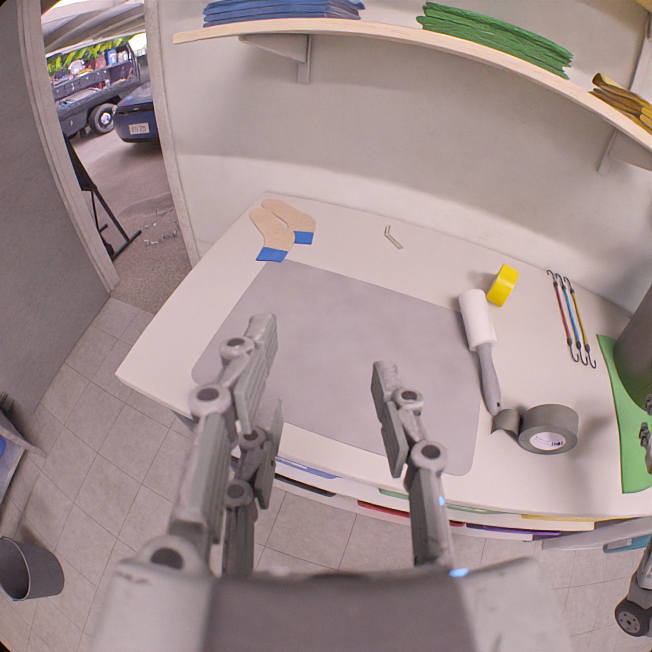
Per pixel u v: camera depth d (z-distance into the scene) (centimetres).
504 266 55.8
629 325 49.5
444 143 57.6
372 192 73.2
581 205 53.7
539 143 48.5
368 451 41.2
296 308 55.7
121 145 358.6
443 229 74.4
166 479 110.8
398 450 11.3
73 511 90.8
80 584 69.4
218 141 72.6
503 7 29.2
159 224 219.3
